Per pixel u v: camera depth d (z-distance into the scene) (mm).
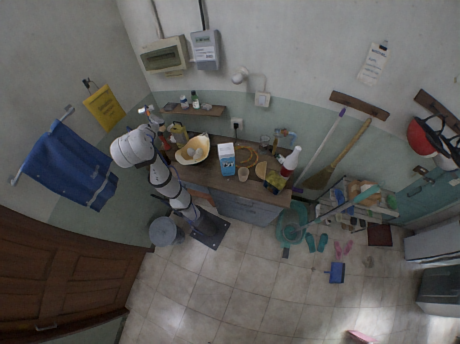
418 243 789
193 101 816
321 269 1190
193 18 421
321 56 416
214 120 1010
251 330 966
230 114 916
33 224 332
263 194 831
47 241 441
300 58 467
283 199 801
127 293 1163
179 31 490
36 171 310
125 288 1134
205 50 529
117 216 911
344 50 342
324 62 433
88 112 533
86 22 269
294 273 1222
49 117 346
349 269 1117
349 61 369
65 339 318
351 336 675
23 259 281
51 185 389
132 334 929
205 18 416
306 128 791
